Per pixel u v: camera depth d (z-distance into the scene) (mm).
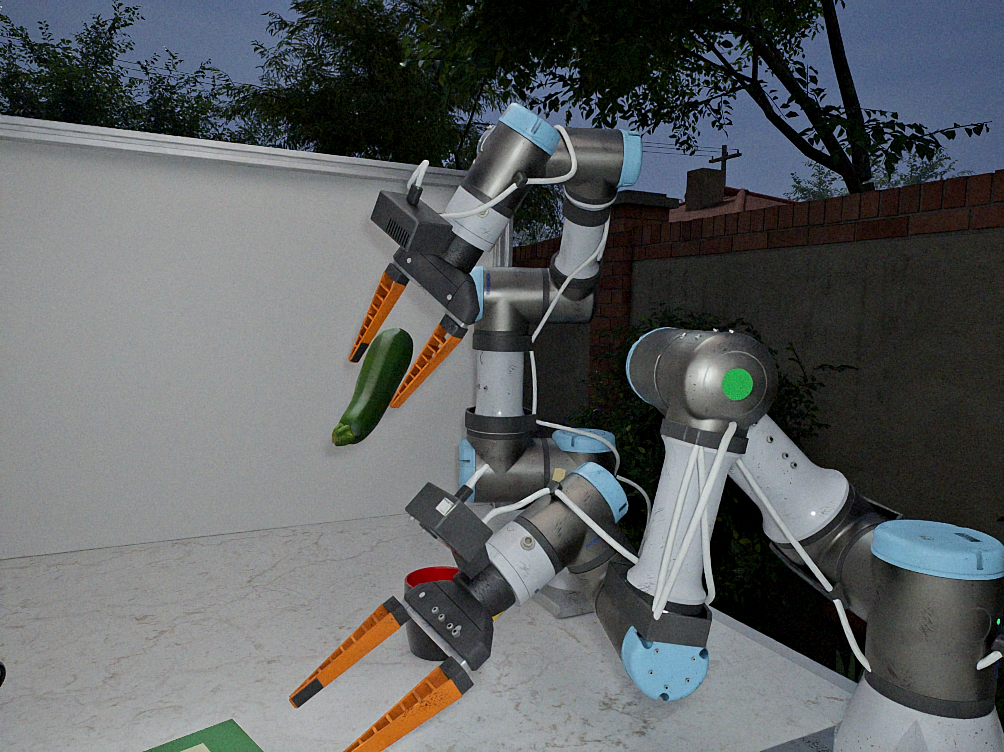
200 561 1106
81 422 1129
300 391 1276
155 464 1182
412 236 668
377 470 1354
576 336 4927
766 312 3428
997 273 2508
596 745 656
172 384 1182
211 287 1195
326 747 645
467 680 546
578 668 797
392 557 1141
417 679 766
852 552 617
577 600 942
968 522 2614
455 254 740
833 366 2884
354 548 1180
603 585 643
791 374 3305
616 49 4935
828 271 3116
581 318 966
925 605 538
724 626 914
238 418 1233
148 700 716
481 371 973
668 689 538
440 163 12114
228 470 1234
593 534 646
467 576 618
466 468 965
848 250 3027
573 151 779
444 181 1330
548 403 5288
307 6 12862
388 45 11989
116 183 1121
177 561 1105
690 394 536
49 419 1109
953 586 529
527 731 675
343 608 943
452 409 1412
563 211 872
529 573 619
